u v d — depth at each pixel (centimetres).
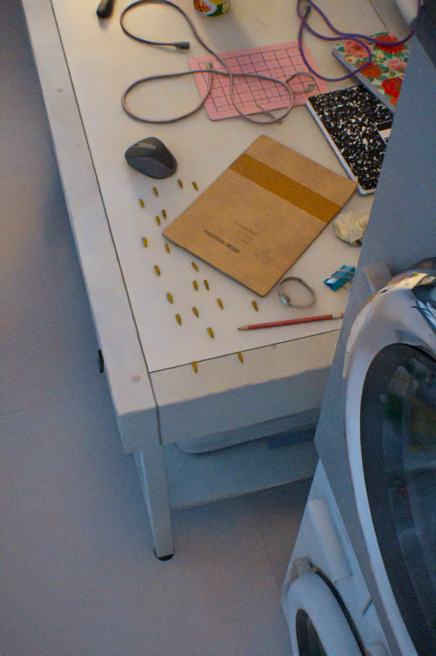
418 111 63.2
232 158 153.6
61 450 210.7
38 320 231.0
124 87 162.8
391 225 73.2
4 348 226.0
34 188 256.2
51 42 169.2
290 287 138.7
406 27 174.6
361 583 115.4
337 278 138.0
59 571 194.5
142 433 132.3
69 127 156.6
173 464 188.1
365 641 121.9
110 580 193.8
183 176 151.0
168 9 175.8
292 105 159.5
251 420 139.3
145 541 199.0
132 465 209.2
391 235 73.7
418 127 63.8
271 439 191.0
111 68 165.6
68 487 205.6
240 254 141.2
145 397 127.1
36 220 249.6
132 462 209.6
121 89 162.5
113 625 188.4
